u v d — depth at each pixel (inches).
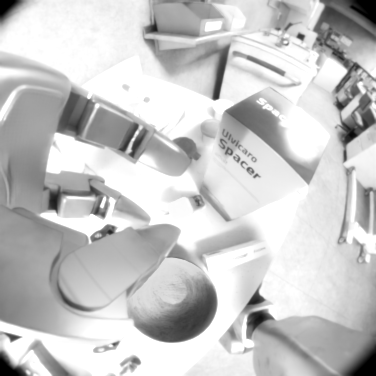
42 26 3.78
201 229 8.52
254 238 8.29
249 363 24.33
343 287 31.35
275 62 18.42
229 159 4.28
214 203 8.24
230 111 3.10
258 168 3.47
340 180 49.66
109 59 10.95
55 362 3.62
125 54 11.91
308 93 78.09
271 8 23.71
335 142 59.32
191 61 21.37
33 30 3.49
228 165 4.54
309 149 2.79
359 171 46.56
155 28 11.13
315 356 2.44
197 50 20.16
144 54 13.77
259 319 9.56
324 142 2.93
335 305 28.95
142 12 8.83
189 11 7.69
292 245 39.86
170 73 19.91
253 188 4.20
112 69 11.61
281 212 8.91
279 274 36.52
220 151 4.40
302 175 2.51
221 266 6.20
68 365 3.90
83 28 6.43
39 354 3.25
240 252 6.44
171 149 3.25
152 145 3.09
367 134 37.75
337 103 73.85
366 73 52.73
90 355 4.74
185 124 11.61
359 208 44.02
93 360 4.59
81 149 10.72
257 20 24.83
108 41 9.24
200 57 22.26
